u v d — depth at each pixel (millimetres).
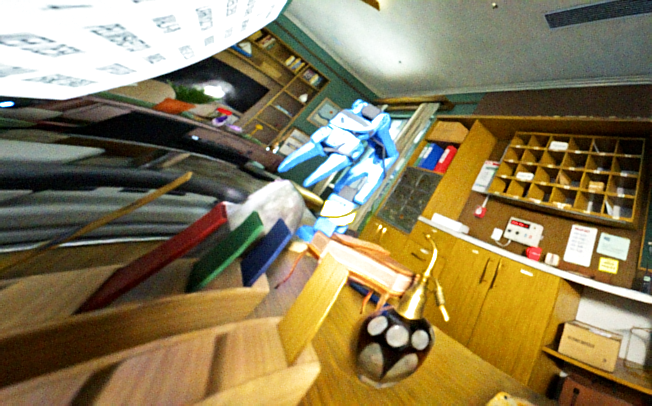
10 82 221
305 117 3940
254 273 175
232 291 159
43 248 175
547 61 2882
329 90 4322
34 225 215
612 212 1774
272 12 381
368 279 254
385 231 1995
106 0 149
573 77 2982
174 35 229
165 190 199
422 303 211
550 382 1175
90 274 153
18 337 122
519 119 2309
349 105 4685
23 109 599
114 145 479
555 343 1212
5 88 230
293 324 141
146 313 137
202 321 150
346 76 4611
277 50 3474
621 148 2044
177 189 259
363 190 443
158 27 200
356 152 363
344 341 198
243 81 3066
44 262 200
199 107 2760
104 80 278
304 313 144
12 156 234
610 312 1437
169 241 166
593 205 1948
